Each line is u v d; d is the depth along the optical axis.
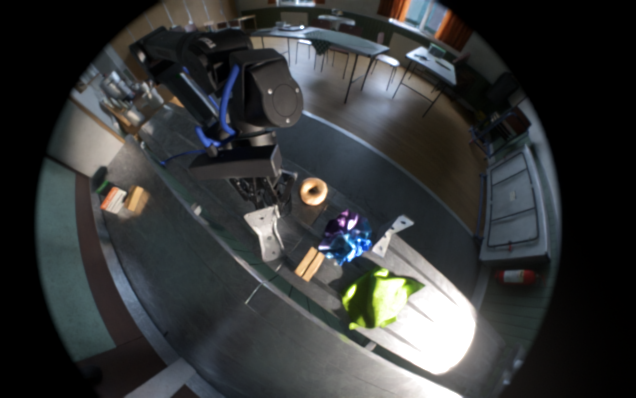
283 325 0.260
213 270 0.287
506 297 0.618
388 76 1.941
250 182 0.246
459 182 1.346
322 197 0.412
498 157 1.253
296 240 0.408
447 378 0.266
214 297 0.273
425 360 0.301
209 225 0.585
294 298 0.537
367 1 1.173
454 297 0.348
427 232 1.202
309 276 0.358
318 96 1.671
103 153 0.346
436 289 0.360
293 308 0.269
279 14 2.205
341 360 0.239
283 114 0.135
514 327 0.405
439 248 1.160
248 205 0.435
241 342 0.250
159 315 0.258
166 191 0.337
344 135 1.476
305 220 0.421
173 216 0.318
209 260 0.292
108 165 0.393
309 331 0.257
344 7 1.521
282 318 0.264
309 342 0.251
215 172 0.162
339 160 1.390
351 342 0.267
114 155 0.402
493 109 1.360
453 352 0.294
